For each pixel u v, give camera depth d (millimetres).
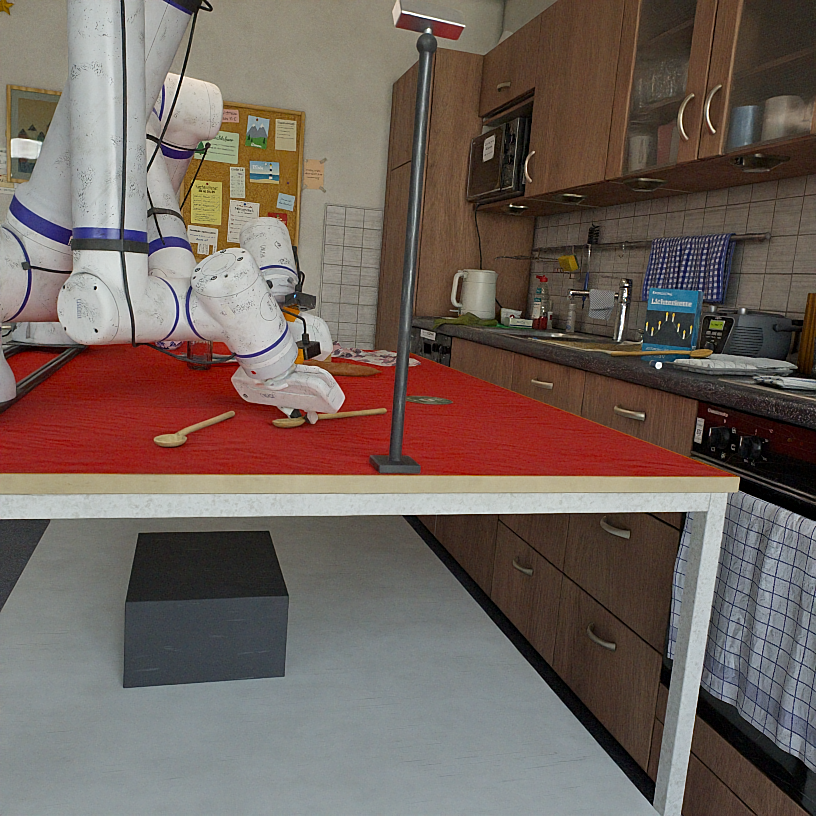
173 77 1720
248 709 1496
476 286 3251
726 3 1795
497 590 2394
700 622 1224
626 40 2216
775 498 1271
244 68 3743
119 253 1020
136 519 2562
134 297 1043
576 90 2502
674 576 1428
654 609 1589
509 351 2366
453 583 2222
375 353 2602
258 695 1549
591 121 2399
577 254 3146
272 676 1619
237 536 1934
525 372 2247
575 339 2592
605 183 2364
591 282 3027
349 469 1038
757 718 1215
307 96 3844
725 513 1312
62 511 922
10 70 3478
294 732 1433
